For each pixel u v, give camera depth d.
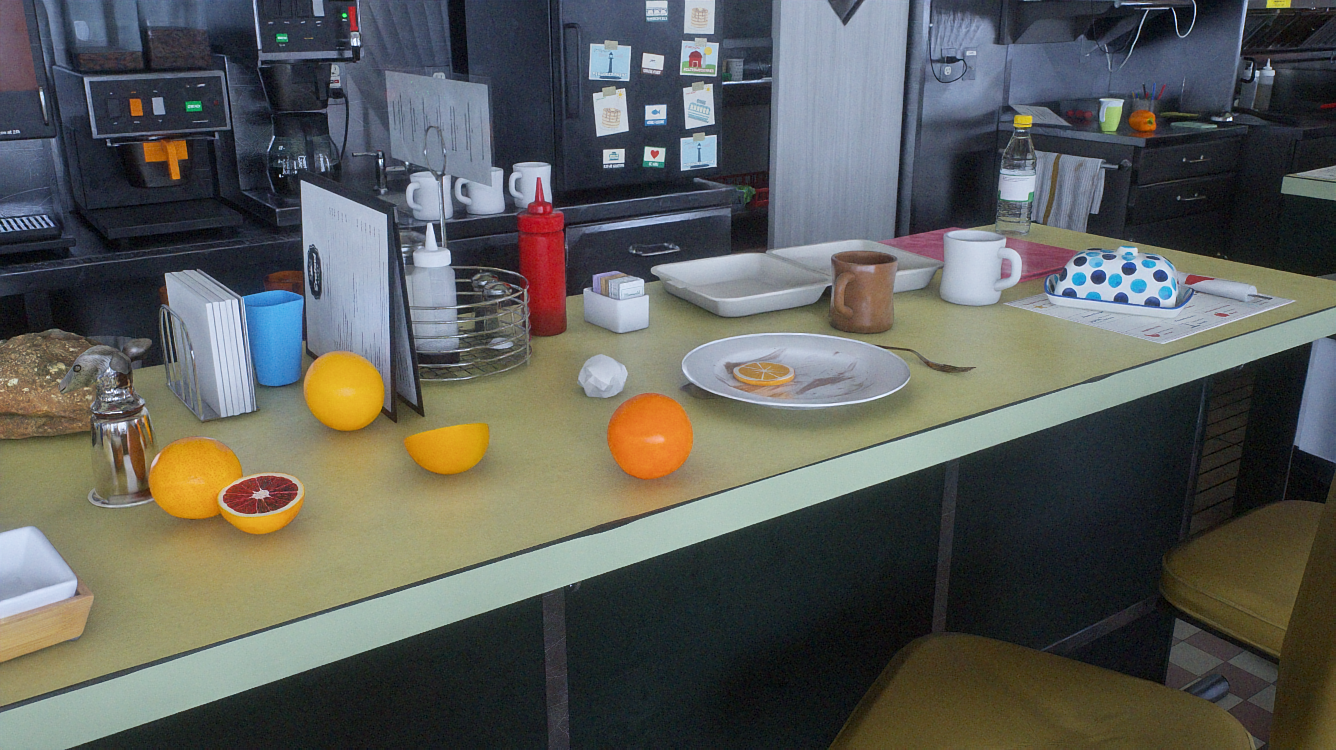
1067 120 4.335
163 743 1.037
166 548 0.921
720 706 1.455
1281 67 5.022
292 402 1.249
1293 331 1.568
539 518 0.972
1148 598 2.021
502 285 1.360
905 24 3.961
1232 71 4.203
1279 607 1.378
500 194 2.529
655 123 2.759
